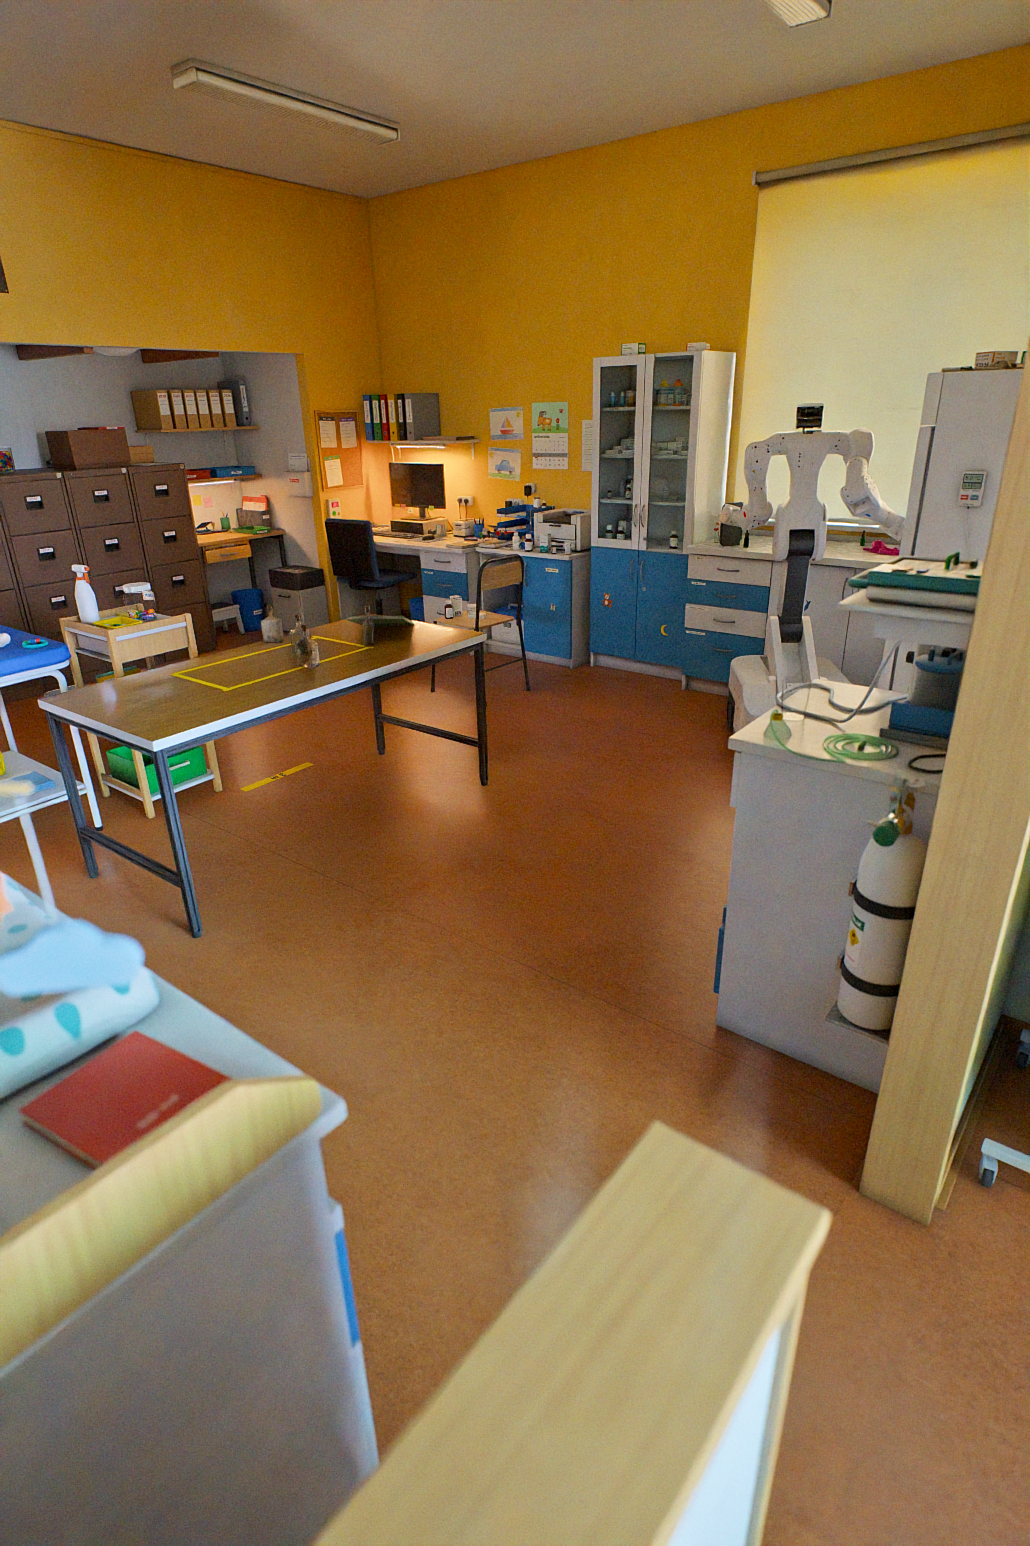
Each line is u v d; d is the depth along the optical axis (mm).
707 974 2593
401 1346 1584
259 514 6667
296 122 4431
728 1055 2269
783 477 4901
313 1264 974
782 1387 736
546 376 5647
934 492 3102
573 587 5430
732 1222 647
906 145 4013
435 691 5262
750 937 2210
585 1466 500
